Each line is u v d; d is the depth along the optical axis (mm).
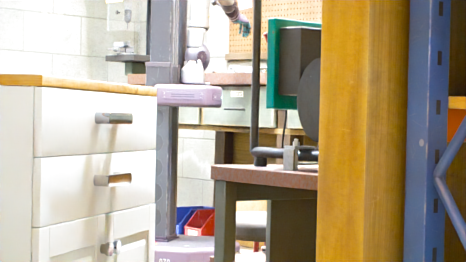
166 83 4584
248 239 3666
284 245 2761
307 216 2814
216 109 5064
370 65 1882
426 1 1888
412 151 1911
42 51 6304
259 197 2668
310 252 2825
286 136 4713
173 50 4624
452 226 2052
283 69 2588
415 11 1908
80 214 2440
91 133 2493
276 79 2600
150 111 2907
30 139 2229
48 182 2263
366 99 1878
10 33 6160
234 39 5997
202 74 4573
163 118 4588
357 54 1896
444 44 1910
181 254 4400
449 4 1916
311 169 2543
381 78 1903
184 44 4792
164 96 4560
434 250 1908
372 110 1889
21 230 2237
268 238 2731
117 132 2661
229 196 2582
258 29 2595
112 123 2522
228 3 4884
